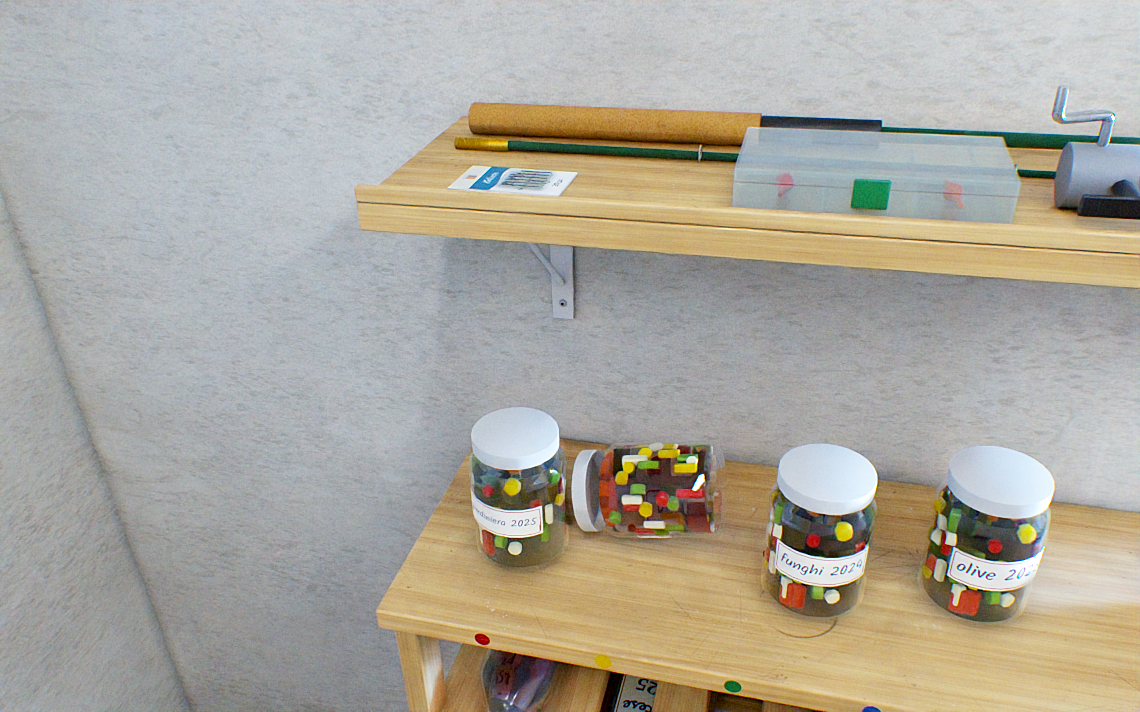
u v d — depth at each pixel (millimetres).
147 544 1302
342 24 834
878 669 723
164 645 1413
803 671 724
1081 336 799
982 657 729
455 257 927
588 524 840
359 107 872
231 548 1257
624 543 858
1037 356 819
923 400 870
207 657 1406
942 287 810
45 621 1175
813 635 755
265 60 873
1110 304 779
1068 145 596
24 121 984
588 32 780
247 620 1331
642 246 625
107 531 1267
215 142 934
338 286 984
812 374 887
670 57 772
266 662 1371
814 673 722
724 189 661
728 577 815
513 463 772
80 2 894
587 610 788
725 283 863
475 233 654
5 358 1073
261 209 960
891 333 844
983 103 726
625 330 917
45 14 911
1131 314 778
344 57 850
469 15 799
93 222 1030
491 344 969
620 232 624
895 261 584
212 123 923
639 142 759
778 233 595
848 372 876
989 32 700
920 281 812
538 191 668
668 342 911
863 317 844
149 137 952
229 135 925
